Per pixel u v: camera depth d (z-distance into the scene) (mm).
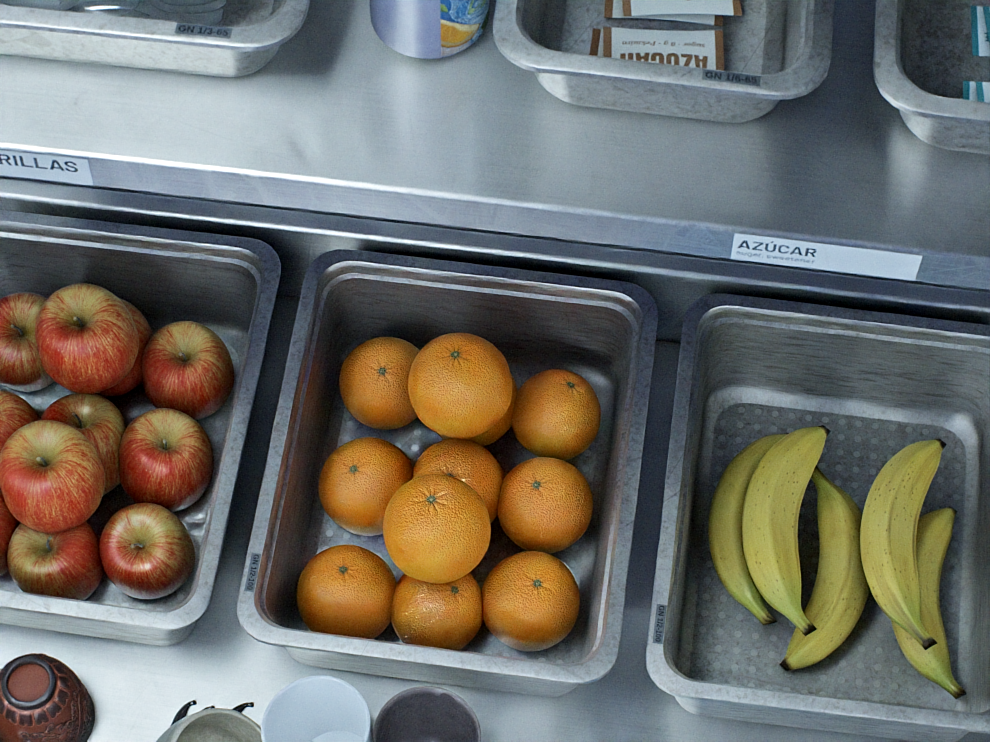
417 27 1239
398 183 1230
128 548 1668
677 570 1625
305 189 1239
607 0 1286
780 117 1253
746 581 1677
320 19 1287
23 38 1245
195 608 1595
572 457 1745
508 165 1236
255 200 1254
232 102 1257
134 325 1709
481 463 1691
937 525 1706
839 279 1734
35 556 1659
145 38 1201
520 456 1769
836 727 1633
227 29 1200
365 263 1741
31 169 1257
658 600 1599
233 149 1241
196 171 1238
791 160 1239
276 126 1249
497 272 1736
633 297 1726
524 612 1633
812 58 1192
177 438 1712
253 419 1786
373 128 1248
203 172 1238
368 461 1686
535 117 1252
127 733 1653
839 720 1617
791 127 1250
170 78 1266
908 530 1666
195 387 1736
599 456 1768
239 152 1240
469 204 1230
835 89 1263
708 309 1720
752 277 1735
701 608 1705
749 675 1677
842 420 1787
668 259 1743
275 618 1649
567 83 1227
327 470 1698
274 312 1836
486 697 1669
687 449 1663
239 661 1683
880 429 1782
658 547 1621
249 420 1677
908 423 1785
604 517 1712
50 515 1621
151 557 1659
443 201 1231
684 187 1229
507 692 1671
